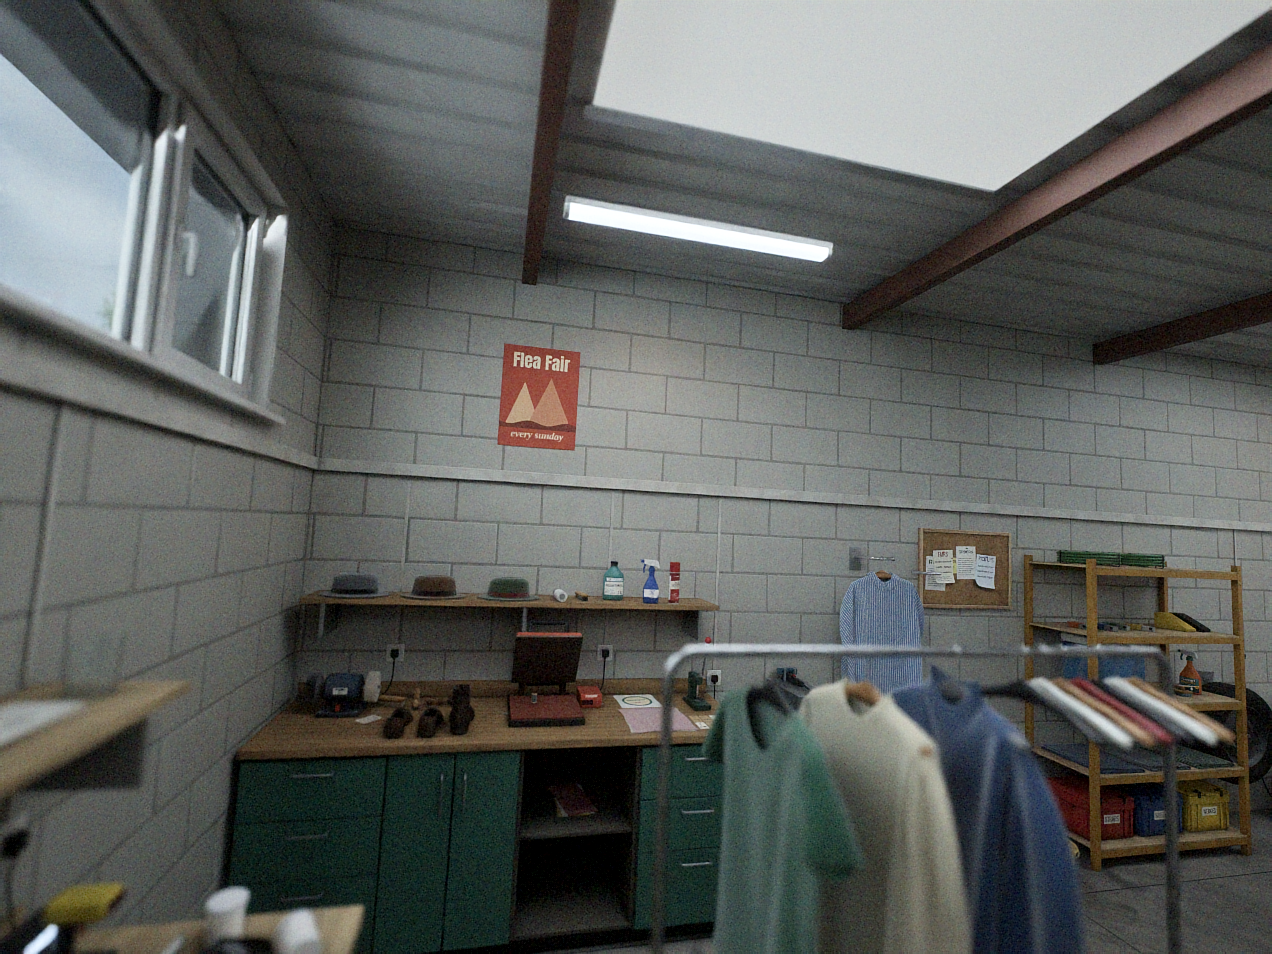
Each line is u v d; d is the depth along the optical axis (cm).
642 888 247.3
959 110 195.8
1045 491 389.9
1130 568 344.6
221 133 190.6
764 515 341.9
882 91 189.2
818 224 274.1
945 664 363.0
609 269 330.6
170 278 168.2
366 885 223.4
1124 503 404.9
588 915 250.9
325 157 241.3
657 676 320.5
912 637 334.6
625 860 259.5
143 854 163.6
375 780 226.7
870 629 331.9
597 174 245.5
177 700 176.1
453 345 307.8
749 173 239.6
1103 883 313.2
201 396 177.7
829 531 351.0
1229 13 156.0
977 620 370.6
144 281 161.9
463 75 194.7
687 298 340.3
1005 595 374.7
